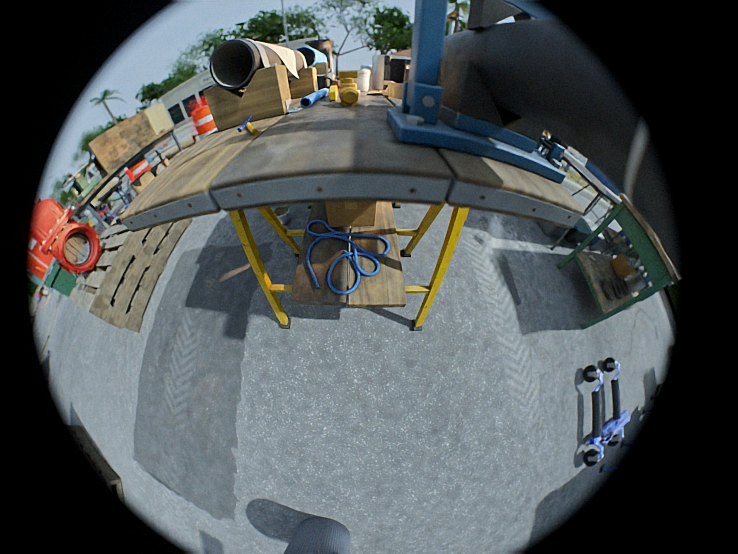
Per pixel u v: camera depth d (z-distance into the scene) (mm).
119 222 790
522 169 178
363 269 673
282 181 159
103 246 684
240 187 160
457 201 175
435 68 122
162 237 1034
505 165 175
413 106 160
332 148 173
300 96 524
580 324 746
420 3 57
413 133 168
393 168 150
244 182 156
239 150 206
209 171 174
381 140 186
